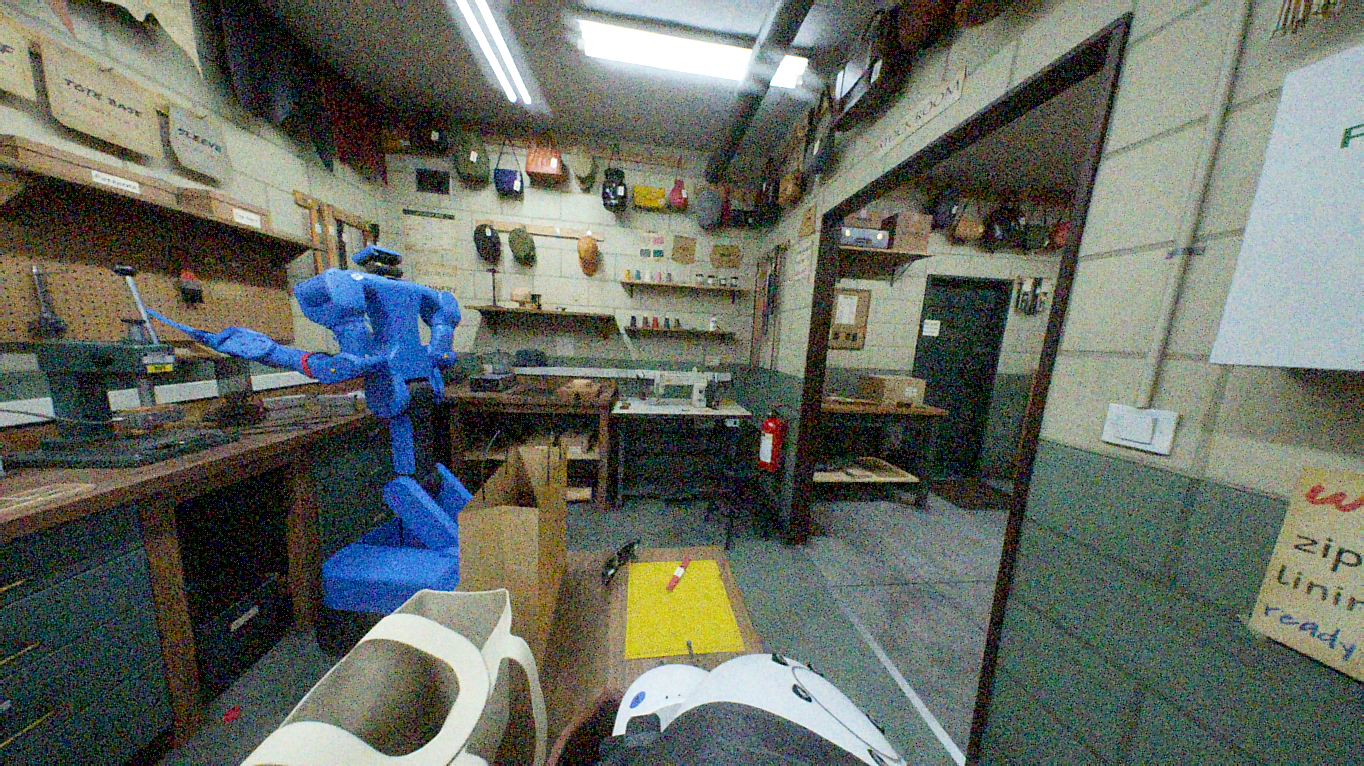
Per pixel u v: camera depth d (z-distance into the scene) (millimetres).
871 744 74
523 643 396
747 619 642
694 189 2560
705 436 2879
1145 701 645
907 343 2990
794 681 85
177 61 1328
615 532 2058
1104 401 707
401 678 406
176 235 1315
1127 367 677
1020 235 2794
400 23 1641
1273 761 514
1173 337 623
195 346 1376
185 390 1345
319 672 1196
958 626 1512
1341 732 463
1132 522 665
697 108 2084
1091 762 716
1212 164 590
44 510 722
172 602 953
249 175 1565
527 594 489
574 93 2017
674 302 2680
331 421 1413
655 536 2036
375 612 1189
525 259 2449
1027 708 828
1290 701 504
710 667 547
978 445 3239
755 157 2595
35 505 728
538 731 389
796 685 81
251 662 1207
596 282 2585
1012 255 2993
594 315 2328
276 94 1576
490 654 375
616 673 531
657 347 2716
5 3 962
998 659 891
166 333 1295
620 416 2200
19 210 989
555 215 2482
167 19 1222
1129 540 668
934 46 1155
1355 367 400
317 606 1378
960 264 2945
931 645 1407
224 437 1113
